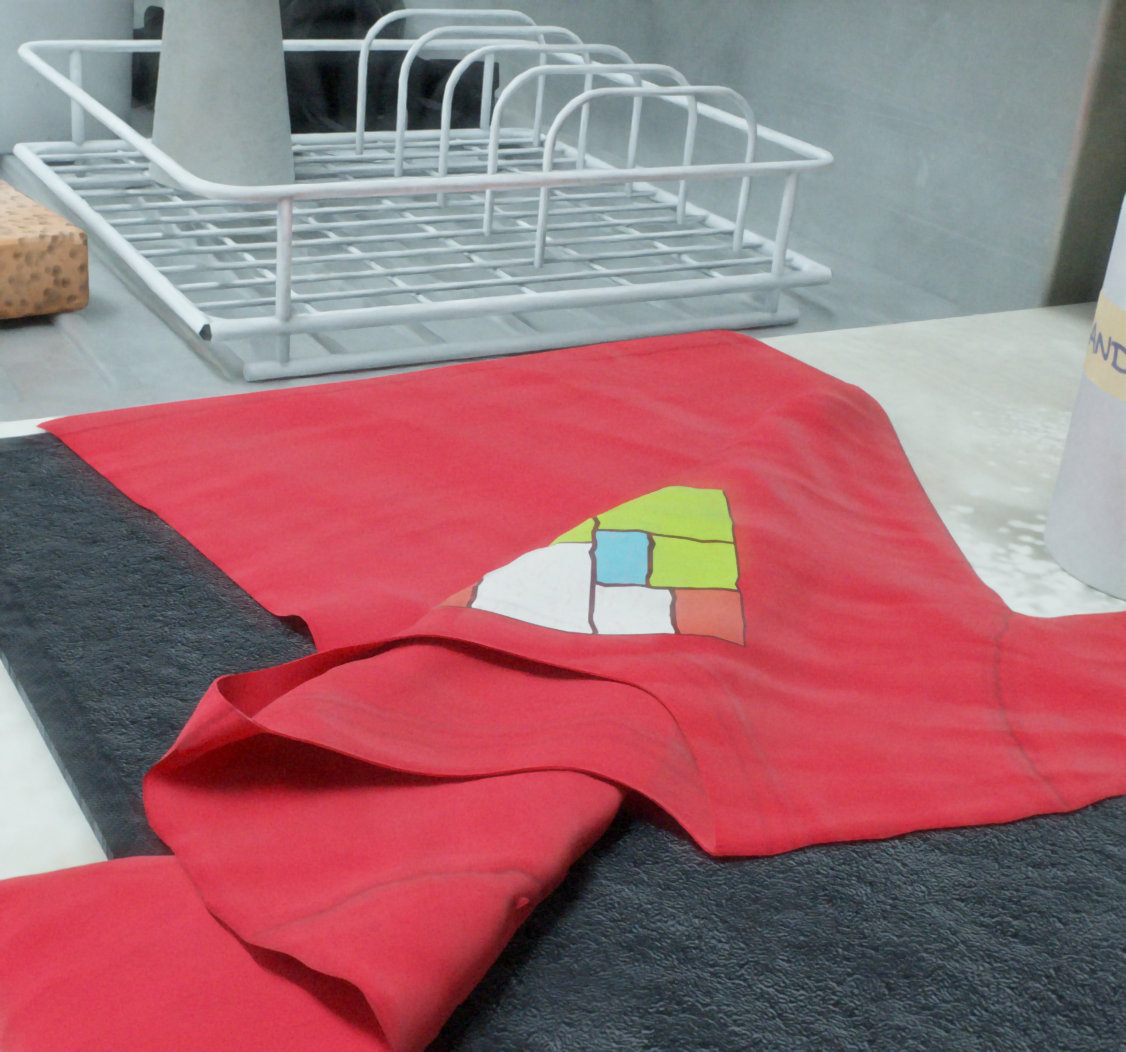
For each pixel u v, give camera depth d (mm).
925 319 780
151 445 501
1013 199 768
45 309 682
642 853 336
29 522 452
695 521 446
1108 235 765
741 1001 299
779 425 522
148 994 286
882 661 414
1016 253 771
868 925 321
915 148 819
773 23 900
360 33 1023
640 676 374
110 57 949
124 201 883
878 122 839
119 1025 279
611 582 416
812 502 485
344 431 523
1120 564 468
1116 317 456
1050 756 379
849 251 873
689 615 404
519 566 415
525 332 716
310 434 519
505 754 348
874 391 621
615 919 317
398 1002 267
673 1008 296
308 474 490
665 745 355
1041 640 436
